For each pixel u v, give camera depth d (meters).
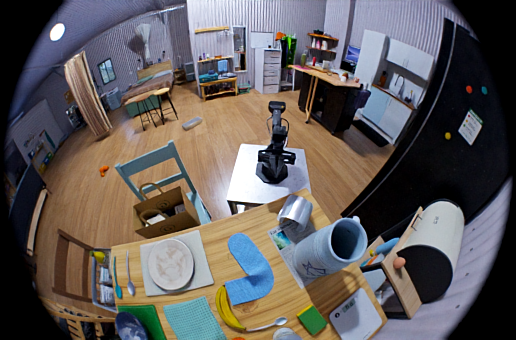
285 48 2.765
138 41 2.830
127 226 1.141
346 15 1.932
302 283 0.392
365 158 1.915
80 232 0.904
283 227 0.539
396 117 1.937
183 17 2.977
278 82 3.340
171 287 0.343
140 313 0.248
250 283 0.394
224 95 3.394
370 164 1.830
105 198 1.326
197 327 0.268
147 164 0.688
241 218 0.564
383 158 1.935
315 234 0.354
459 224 0.165
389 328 0.177
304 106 2.685
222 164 1.785
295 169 0.936
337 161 1.854
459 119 0.209
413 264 0.244
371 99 2.337
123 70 3.242
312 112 2.627
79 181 1.450
